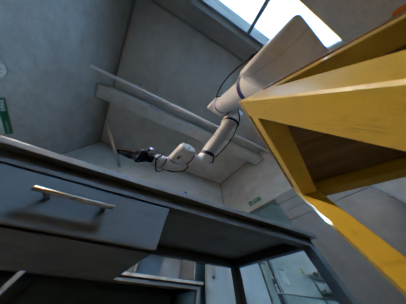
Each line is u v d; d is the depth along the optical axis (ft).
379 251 0.541
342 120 0.193
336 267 3.250
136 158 2.168
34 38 4.229
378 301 2.561
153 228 0.974
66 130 7.590
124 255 0.890
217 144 2.548
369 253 0.549
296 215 4.741
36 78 4.906
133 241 0.842
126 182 1.188
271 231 1.576
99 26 5.707
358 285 2.847
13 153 0.989
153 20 6.751
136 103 8.048
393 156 0.813
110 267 1.104
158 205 1.193
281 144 0.667
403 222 2.840
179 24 6.815
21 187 0.826
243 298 2.019
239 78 1.368
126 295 4.441
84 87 6.897
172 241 2.021
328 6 3.052
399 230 2.823
